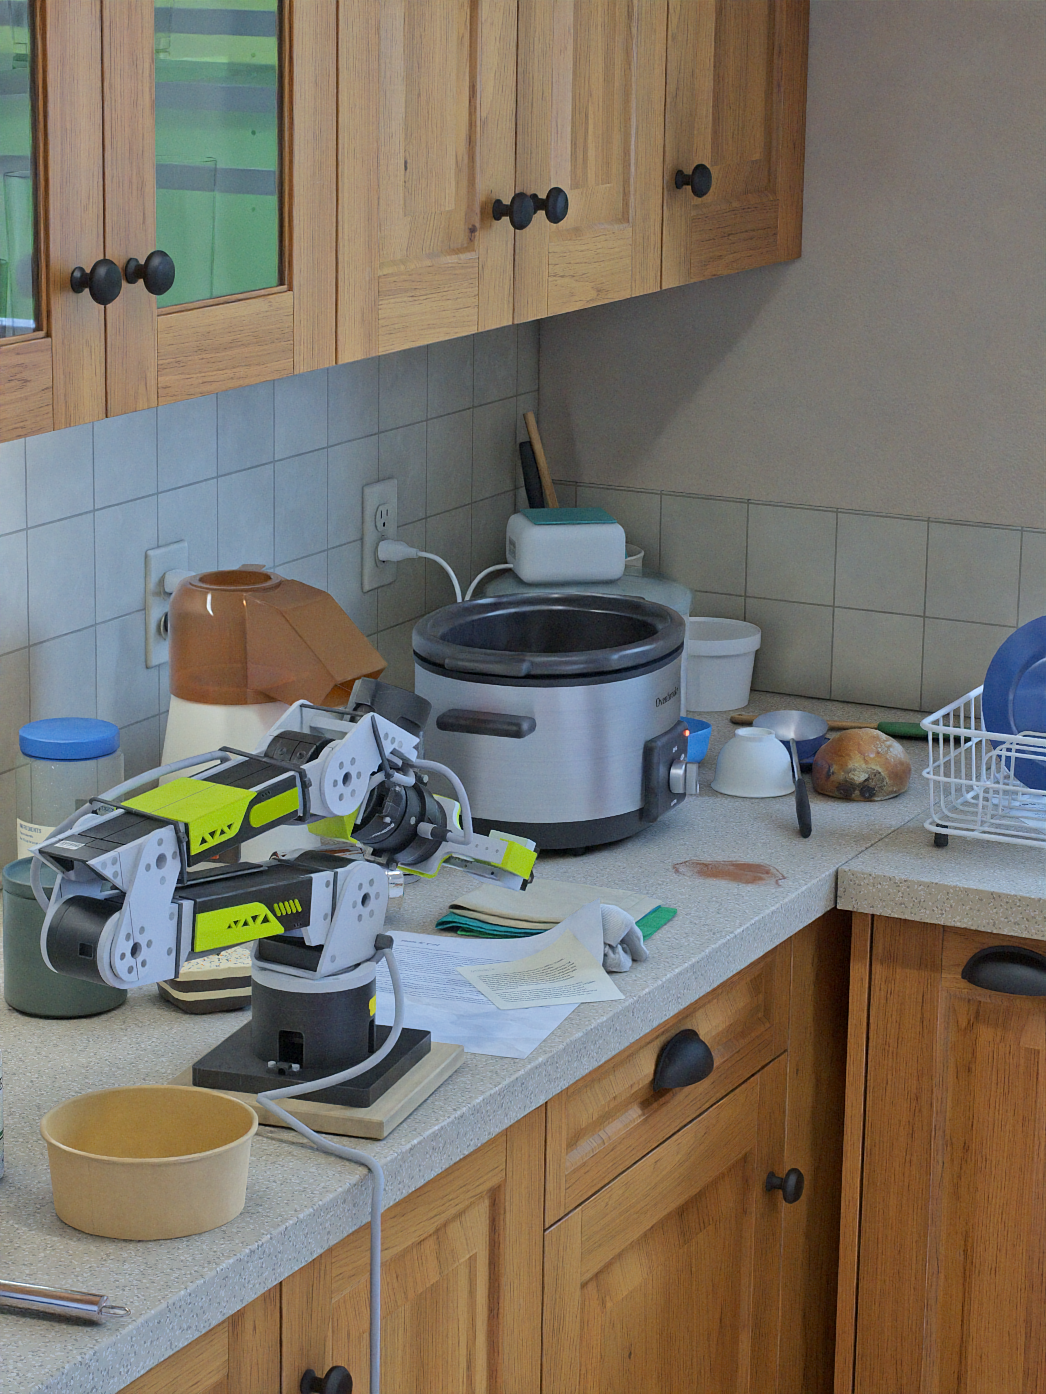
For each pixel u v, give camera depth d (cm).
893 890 322.5
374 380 364.4
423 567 379.3
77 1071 266.3
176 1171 232.4
